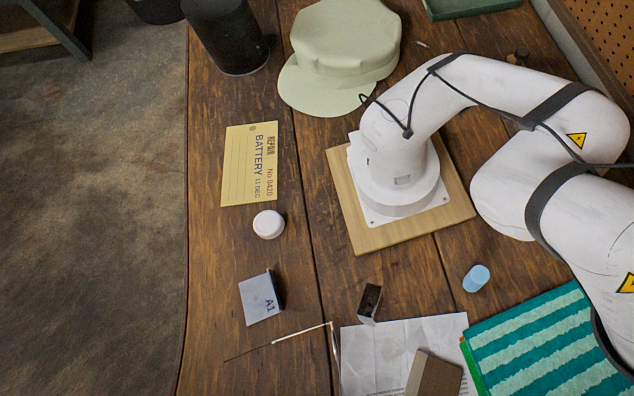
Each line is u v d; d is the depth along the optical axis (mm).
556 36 998
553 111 451
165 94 1888
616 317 352
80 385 1319
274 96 902
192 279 691
